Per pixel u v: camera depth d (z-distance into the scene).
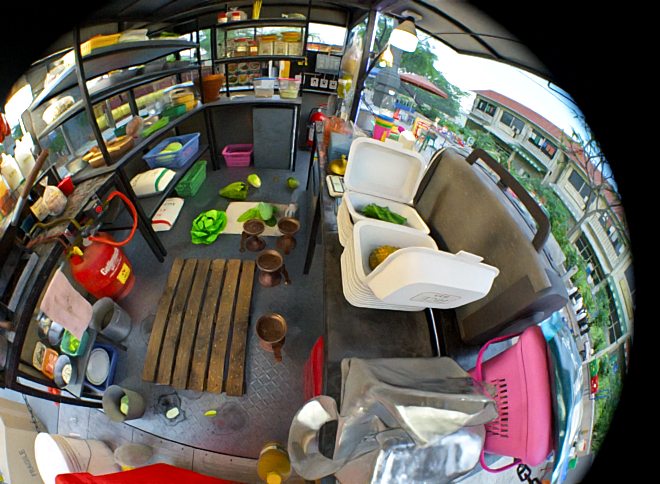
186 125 1.370
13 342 0.196
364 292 0.305
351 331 0.350
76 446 0.370
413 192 0.381
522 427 0.115
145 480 0.343
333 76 1.118
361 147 0.342
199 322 0.889
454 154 0.315
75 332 0.441
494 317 0.233
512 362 0.178
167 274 1.017
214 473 0.593
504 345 0.342
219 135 1.508
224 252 1.104
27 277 0.269
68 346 0.517
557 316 0.133
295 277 1.047
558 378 0.084
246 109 1.289
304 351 0.869
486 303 0.259
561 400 0.069
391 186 0.401
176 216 1.203
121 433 0.606
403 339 0.346
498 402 0.186
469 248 0.305
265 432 0.698
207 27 0.593
